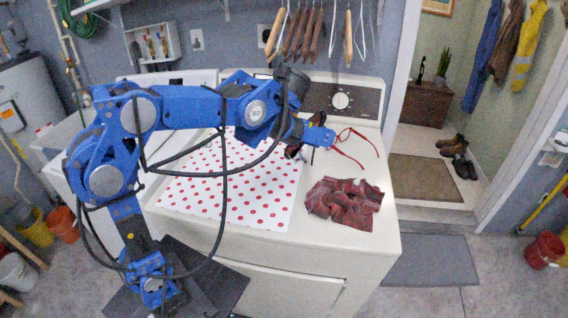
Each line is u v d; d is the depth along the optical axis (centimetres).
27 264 107.9
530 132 97.4
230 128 89.6
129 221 24.1
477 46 166.0
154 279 29.6
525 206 123.1
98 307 107.1
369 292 63.9
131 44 98.8
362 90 85.0
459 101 226.3
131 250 25.8
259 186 64.9
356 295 66.7
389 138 116.2
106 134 17.8
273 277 64.1
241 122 29.6
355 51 94.2
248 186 64.9
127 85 20.7
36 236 124.7
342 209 57.6
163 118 22.2
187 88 26.9
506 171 118.0
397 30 83.8
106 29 103.2
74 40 109.5
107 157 19.7
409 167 195.4
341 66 100.0
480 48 162.4
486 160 172.4
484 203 138.3
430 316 106.9
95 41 108.9
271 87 30.4
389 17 81.2
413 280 125.7
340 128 88.9
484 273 121.7
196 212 57.5
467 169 188.2
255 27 95.3
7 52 85.8
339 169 70.3
